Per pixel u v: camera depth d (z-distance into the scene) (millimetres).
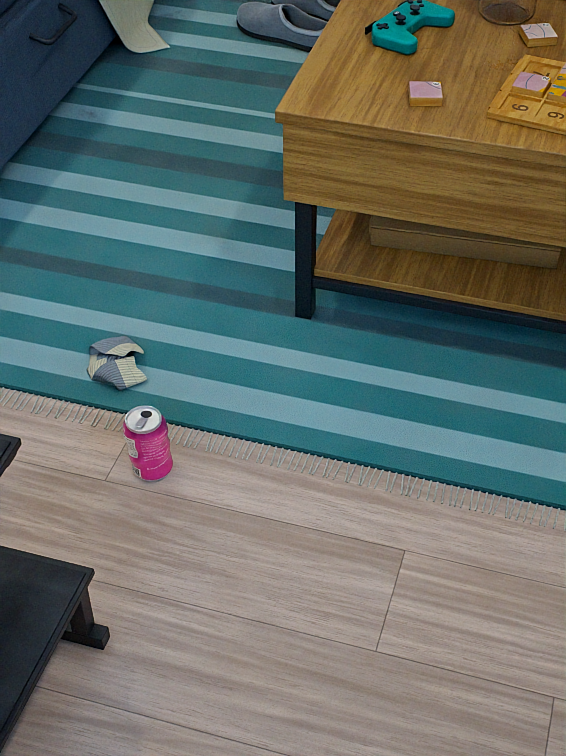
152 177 2444
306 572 1703
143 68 2780
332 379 1992
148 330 2088
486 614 1648
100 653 1605
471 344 2055
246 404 1949
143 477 1818
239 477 1839
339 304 2138
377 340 2065
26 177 2446
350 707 1542
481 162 1772
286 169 1886
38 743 1508
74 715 1537
